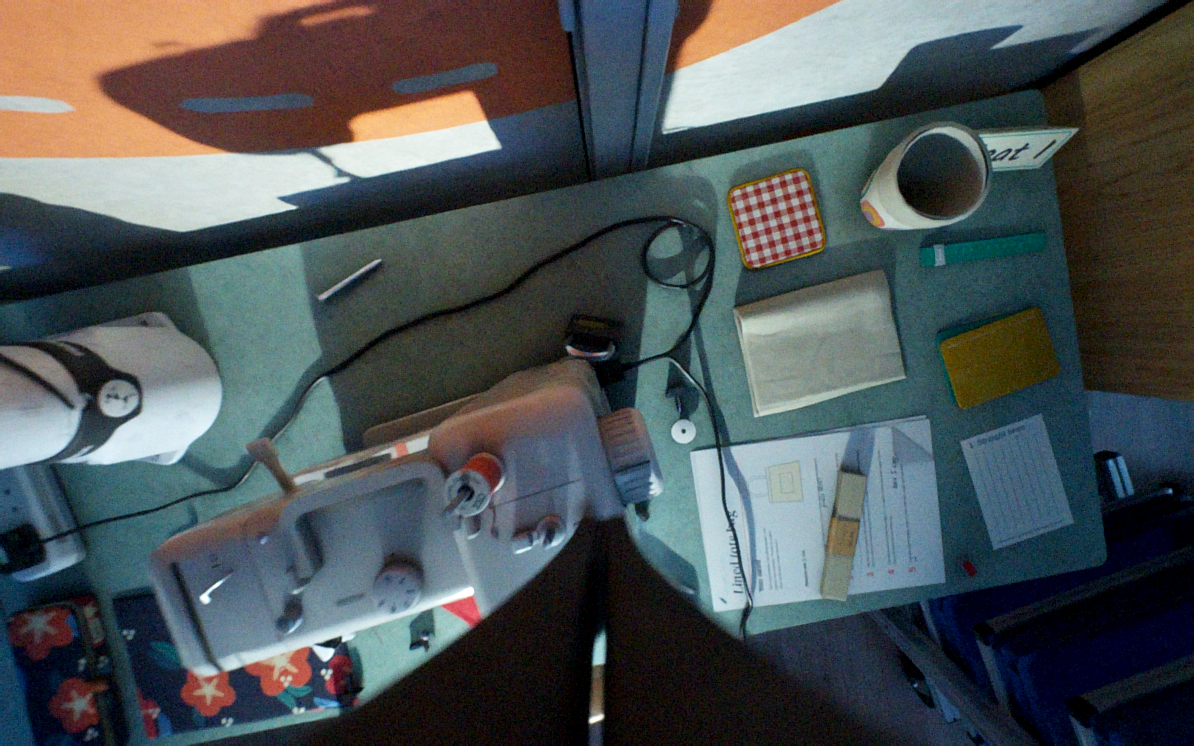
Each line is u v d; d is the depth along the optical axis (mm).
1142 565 879
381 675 605
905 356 577
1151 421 1330
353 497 302
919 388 580
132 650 601
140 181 441
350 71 349
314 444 585
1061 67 616
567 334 521
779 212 561
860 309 566
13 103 313
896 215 491
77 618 572
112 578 596
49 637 566
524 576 299
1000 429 582
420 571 302
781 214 561
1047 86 622
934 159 517
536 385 349
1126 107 539
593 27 329
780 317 560
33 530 554
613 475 314
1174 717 654
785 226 562
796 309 559
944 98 641
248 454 585
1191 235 504
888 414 582
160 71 312
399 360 578
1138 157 537
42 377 416
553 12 332
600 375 512
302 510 289
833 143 560
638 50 366
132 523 591
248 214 564
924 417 582
